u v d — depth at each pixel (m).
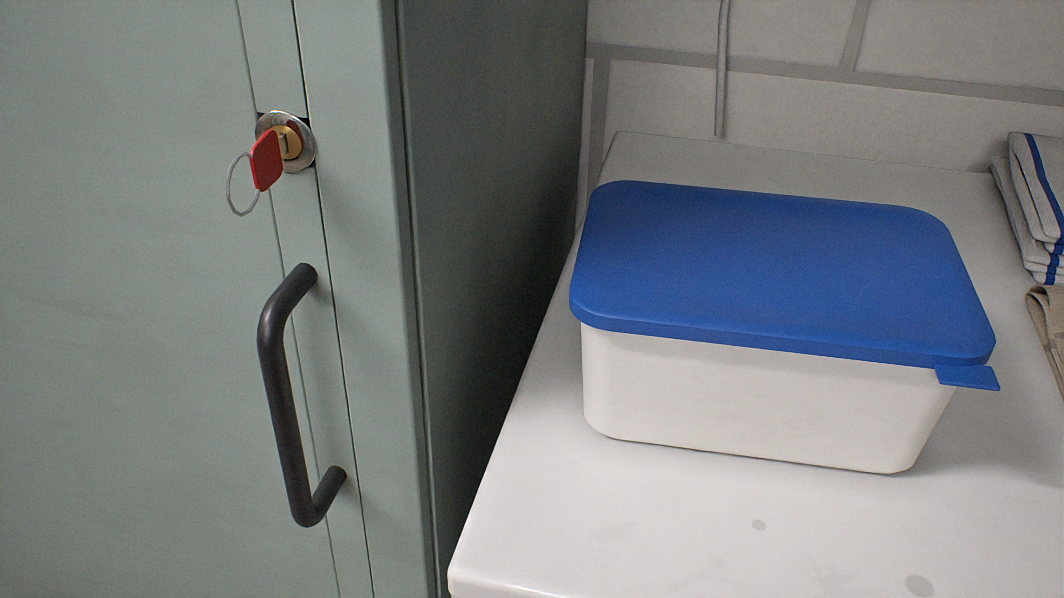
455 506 0.585
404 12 0.359
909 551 0.418
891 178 0.737
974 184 0.731
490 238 0.566
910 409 0.423
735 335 0.406
